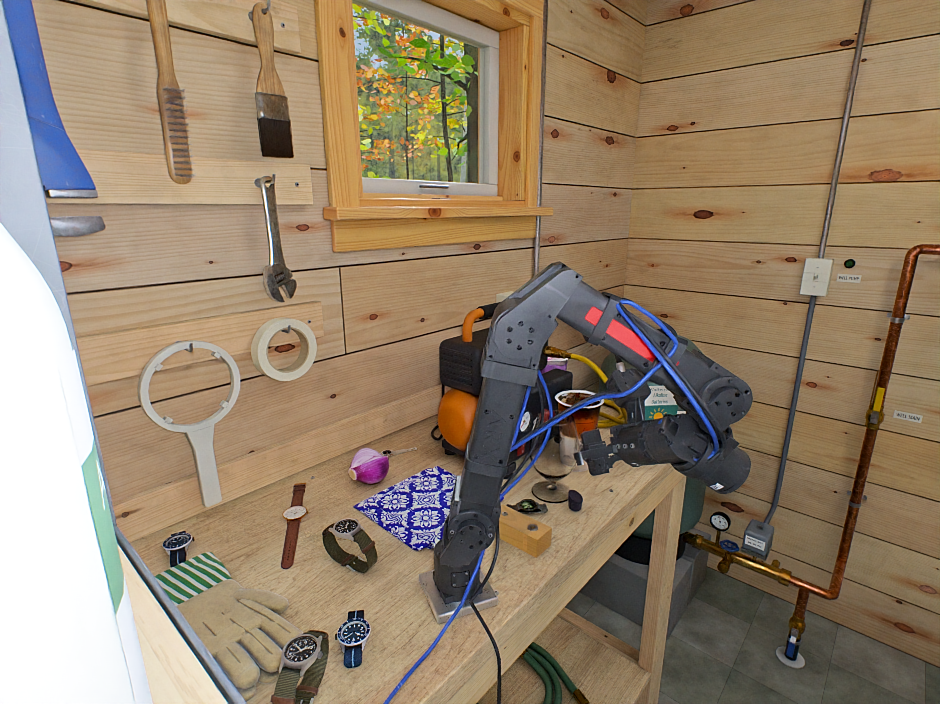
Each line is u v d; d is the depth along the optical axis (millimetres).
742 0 1578
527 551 762
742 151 1660
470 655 590
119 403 761
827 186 1530
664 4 1727
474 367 949
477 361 944
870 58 1409
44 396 77
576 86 1525
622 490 933
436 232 1175
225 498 894
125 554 229
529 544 757
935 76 1332
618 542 959
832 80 1473
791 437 1735
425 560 748
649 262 1941
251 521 842
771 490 1812
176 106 700
